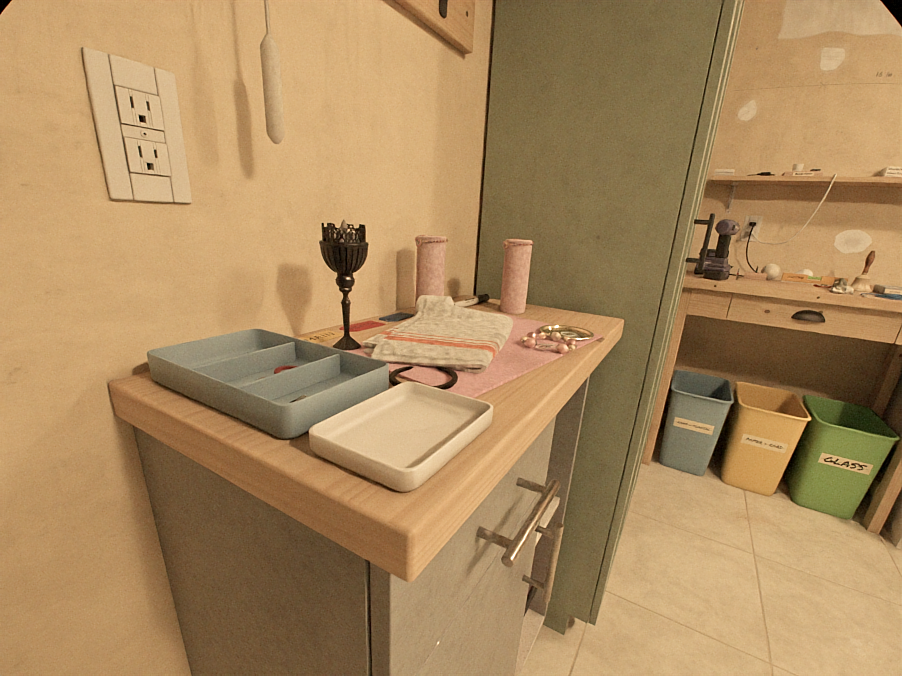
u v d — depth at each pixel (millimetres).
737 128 1825
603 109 749
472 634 442
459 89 768
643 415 857
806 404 1771
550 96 788
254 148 457
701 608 1215
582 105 765
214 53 402
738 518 1620
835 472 1610
